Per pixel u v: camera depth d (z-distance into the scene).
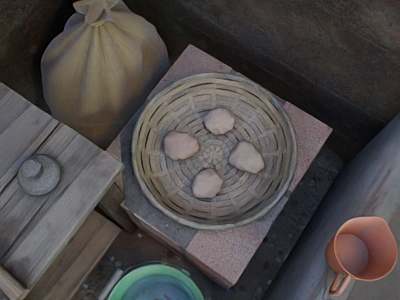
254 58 1.374
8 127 0.969
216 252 1.119
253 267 1.456
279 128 1.180
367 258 0.913
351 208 0.966
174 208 1.114
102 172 0.936
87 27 1.171
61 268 1.285
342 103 1.289
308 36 1.133
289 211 1.512
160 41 1.399
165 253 1.472
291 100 1.450
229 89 1.222
